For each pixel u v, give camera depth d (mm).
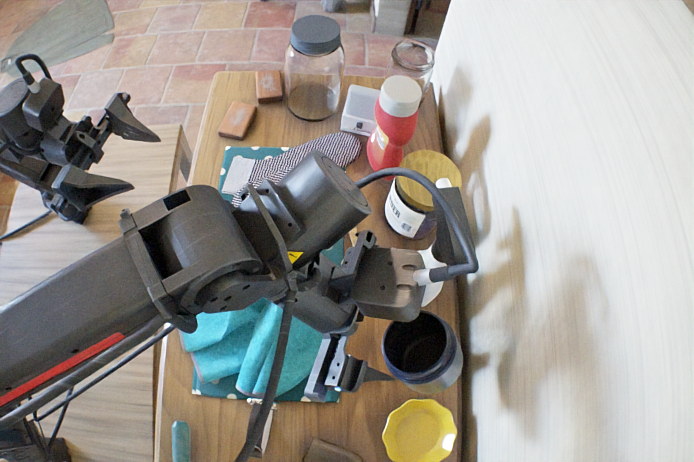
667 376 198
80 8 1999
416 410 532
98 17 1948
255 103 735
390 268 303
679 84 192
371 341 576
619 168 273
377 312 300
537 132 413
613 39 260
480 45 569
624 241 266
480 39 567
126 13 1963
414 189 543
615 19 251
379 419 532
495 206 532
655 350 216
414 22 1983
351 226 300
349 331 341
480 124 586
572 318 333
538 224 413
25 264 626
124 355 582
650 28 211
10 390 196
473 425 533
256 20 1927
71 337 208
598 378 279
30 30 1937
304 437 517
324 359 347
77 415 533
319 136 711
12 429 235
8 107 359
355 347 572
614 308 272
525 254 440
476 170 605
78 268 226
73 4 2021
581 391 300
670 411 186
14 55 1844
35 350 199
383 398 544
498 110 519
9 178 1501
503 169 507
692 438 158
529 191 435
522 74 440
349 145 699
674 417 181
